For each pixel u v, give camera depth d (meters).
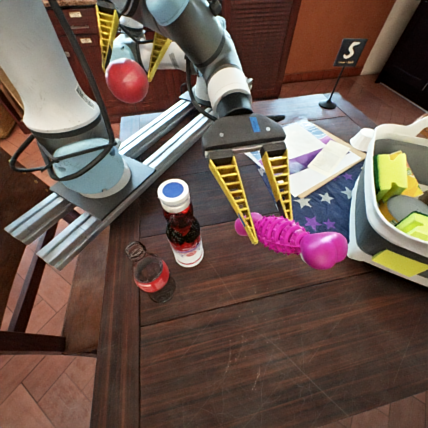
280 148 0.290
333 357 0.331
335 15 2.186
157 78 1.857
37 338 0.510
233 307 0.375
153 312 0.370
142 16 0.310
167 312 0.370
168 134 0.694
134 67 0.352
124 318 0.365
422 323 0.359
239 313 0.369
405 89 2.361
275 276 0.408
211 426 0.285
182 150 0.620
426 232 0.283
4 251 0.494
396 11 2.279
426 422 0.818
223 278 0.406
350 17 2.230
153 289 0.308
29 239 0.445
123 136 0.688
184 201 0.269
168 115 0.702
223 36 0.297
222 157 0.277
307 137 0.671
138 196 0.533
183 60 0.556
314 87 2.562
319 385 0.310
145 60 0.564
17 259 0.518
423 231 0.283
